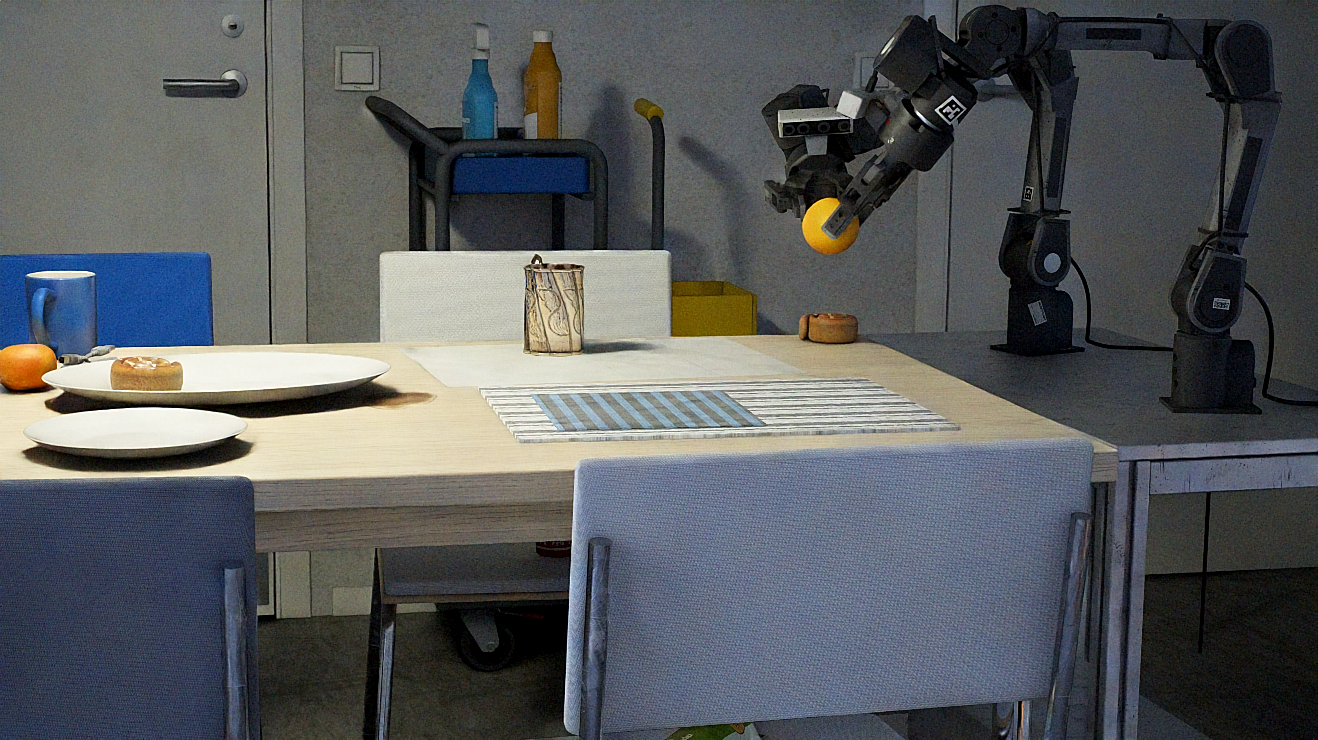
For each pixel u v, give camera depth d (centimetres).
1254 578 451.2
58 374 221.2
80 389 211.4
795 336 273.7
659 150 374.3
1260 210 442.1
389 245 405.6
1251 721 356.5
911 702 166.6
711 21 412.2
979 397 229.1
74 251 392.1
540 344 253.8
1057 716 168.1
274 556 412.4
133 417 203.5
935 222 427.2
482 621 375.8
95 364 227.1
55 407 216.4
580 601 156.4
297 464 189.6
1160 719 277.3
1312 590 441.9
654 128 374.8
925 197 425.9
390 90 401.1
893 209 426.1
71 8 385.4
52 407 216.4
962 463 161.2
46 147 388.2
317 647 392.6
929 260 428.2
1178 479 223.6
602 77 409.4
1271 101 235.6
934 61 234.6
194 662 149.2
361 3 397.5
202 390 223.9
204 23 390.8
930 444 161.1
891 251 427.4
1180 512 449.0
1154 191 436.3
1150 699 367.7
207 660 149.3
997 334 303.1
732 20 413.1
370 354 254.3
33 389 227.0
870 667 164.6
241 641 147.1
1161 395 252.9
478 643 376.3
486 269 297.8
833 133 260.4
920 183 425.2
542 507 195.4
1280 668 386.7
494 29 403.5
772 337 272.6
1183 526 449.6
